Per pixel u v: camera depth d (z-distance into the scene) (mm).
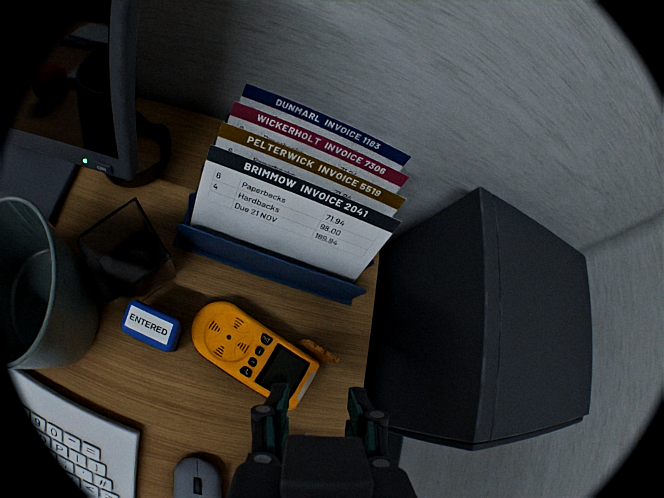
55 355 181
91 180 314
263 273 379
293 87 381
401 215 642
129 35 130
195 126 403
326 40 309
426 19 263
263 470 112
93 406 238
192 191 375
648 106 240
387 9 260
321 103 403
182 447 271
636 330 431
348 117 422
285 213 324
